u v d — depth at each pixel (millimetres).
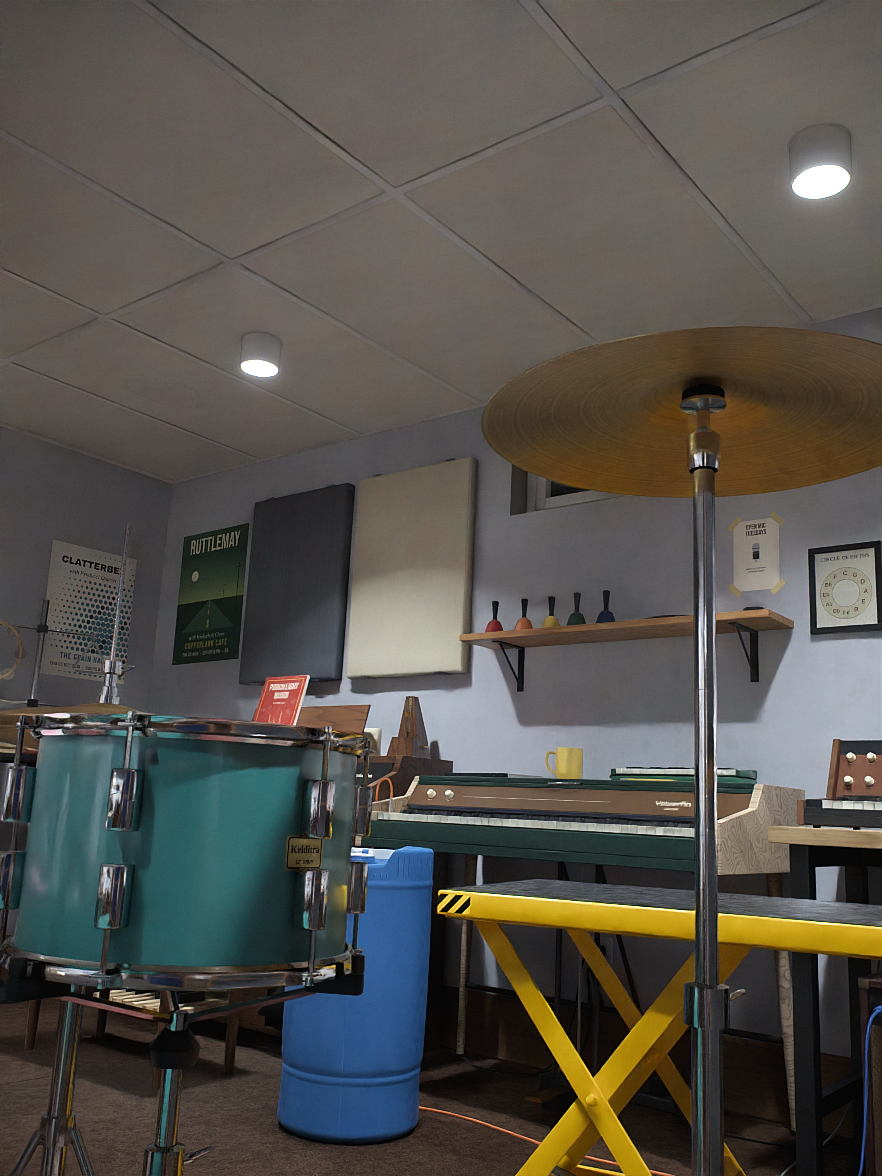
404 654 3791
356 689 3976
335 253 2857
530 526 3614
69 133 2392
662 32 1997
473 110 2246
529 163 2418
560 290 2993
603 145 2341
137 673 4740
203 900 839
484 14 1975
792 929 1387
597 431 1011
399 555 3904
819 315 3063
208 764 860
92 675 4553
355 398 3856
